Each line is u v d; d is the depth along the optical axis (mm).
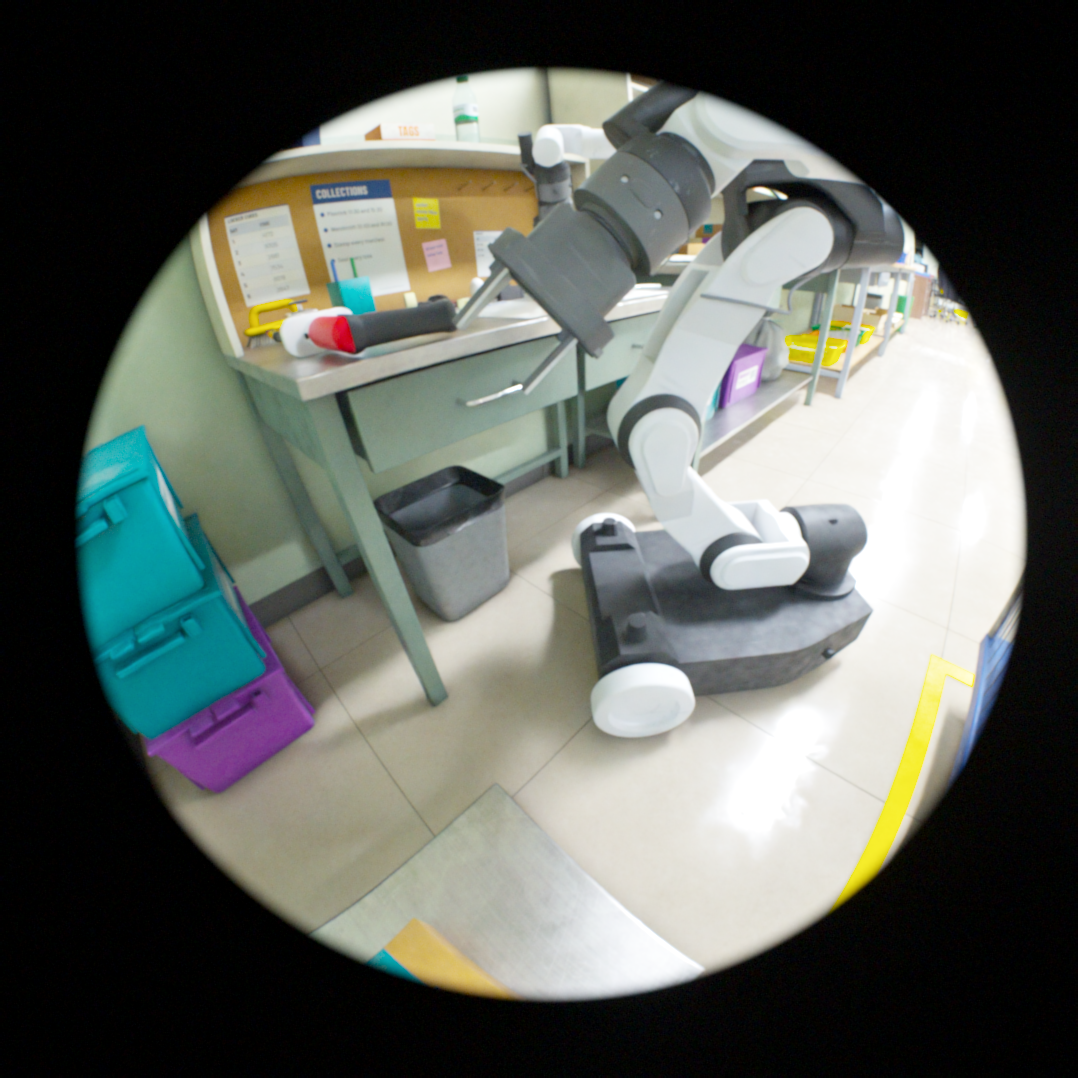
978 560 1170
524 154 846
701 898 592
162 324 730
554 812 732
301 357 599
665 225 275
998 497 1459
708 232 1703
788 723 832
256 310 789
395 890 569
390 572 705
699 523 809
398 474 1309
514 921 532
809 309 3567
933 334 4621
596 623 876
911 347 3814
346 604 1236
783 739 805
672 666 798
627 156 259
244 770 787
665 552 1072
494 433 1524
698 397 658
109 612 517
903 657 925
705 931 548
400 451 618
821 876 584
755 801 712
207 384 850
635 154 256
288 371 514
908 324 5144
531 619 1137
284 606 1188
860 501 1501
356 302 882
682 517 798
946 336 4613
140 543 527
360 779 797
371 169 869
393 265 1015
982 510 1393
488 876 586
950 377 2926
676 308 658
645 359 677
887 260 537
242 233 747
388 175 903
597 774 786
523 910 544
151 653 558
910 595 1088
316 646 1103
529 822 653
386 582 707
